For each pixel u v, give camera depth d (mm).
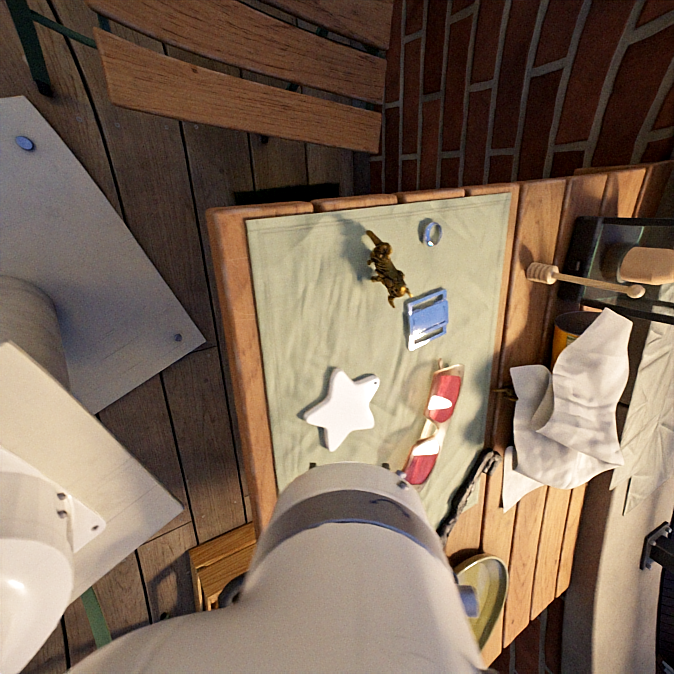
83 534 365
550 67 691
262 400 331
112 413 992
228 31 487
